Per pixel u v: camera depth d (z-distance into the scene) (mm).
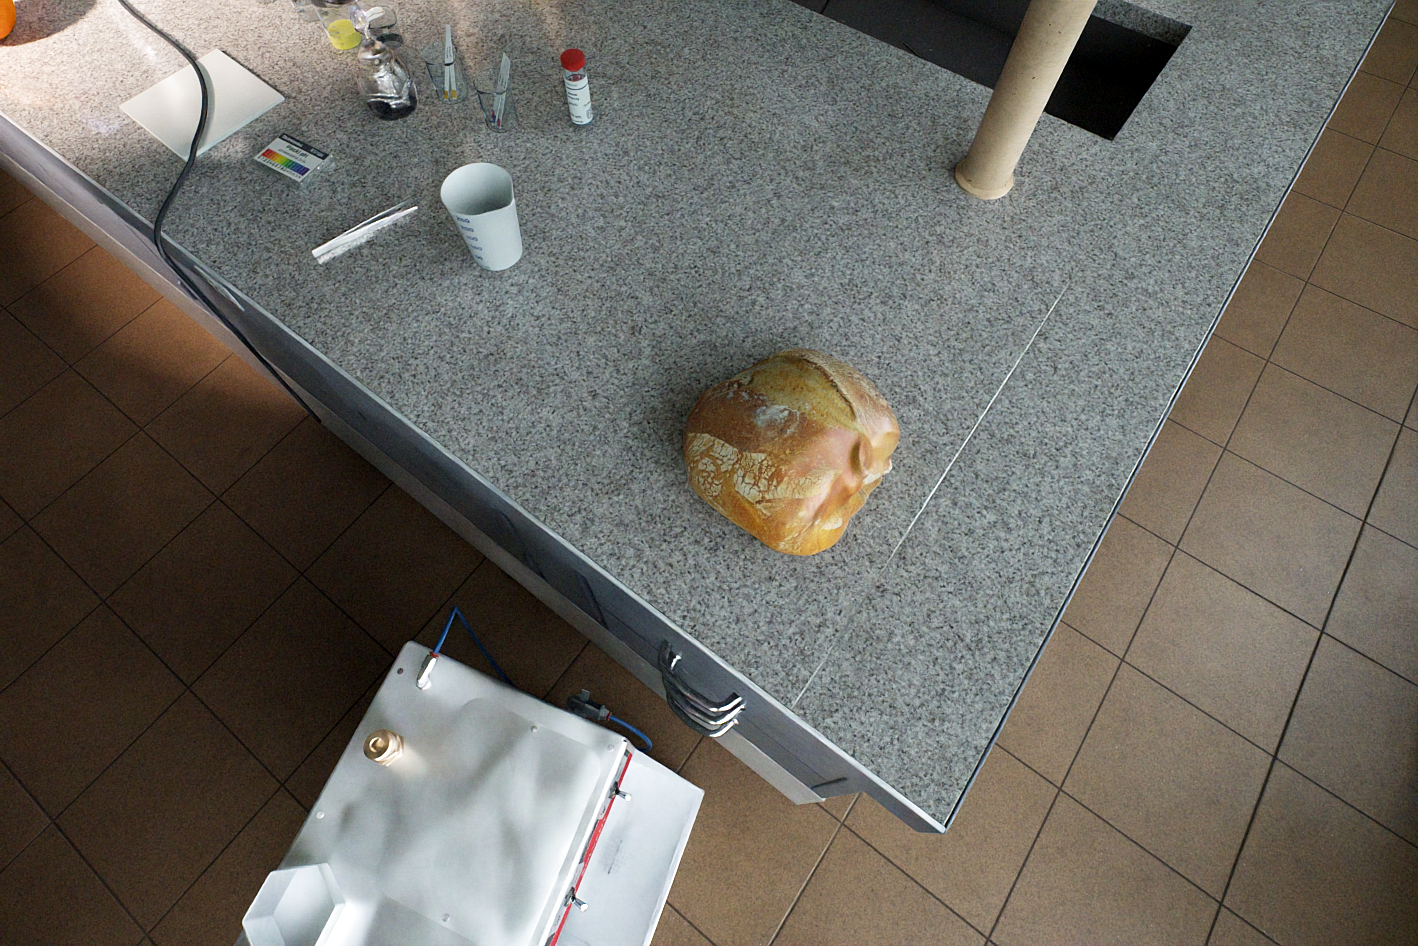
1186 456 1686
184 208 881
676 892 1321
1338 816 1361
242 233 862
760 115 936
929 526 688
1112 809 1369
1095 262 823
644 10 1034
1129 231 842
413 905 601
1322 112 920
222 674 1503
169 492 1686
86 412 1784
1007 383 755
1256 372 1782
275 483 1692
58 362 1850
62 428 1765
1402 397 1745
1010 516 691
